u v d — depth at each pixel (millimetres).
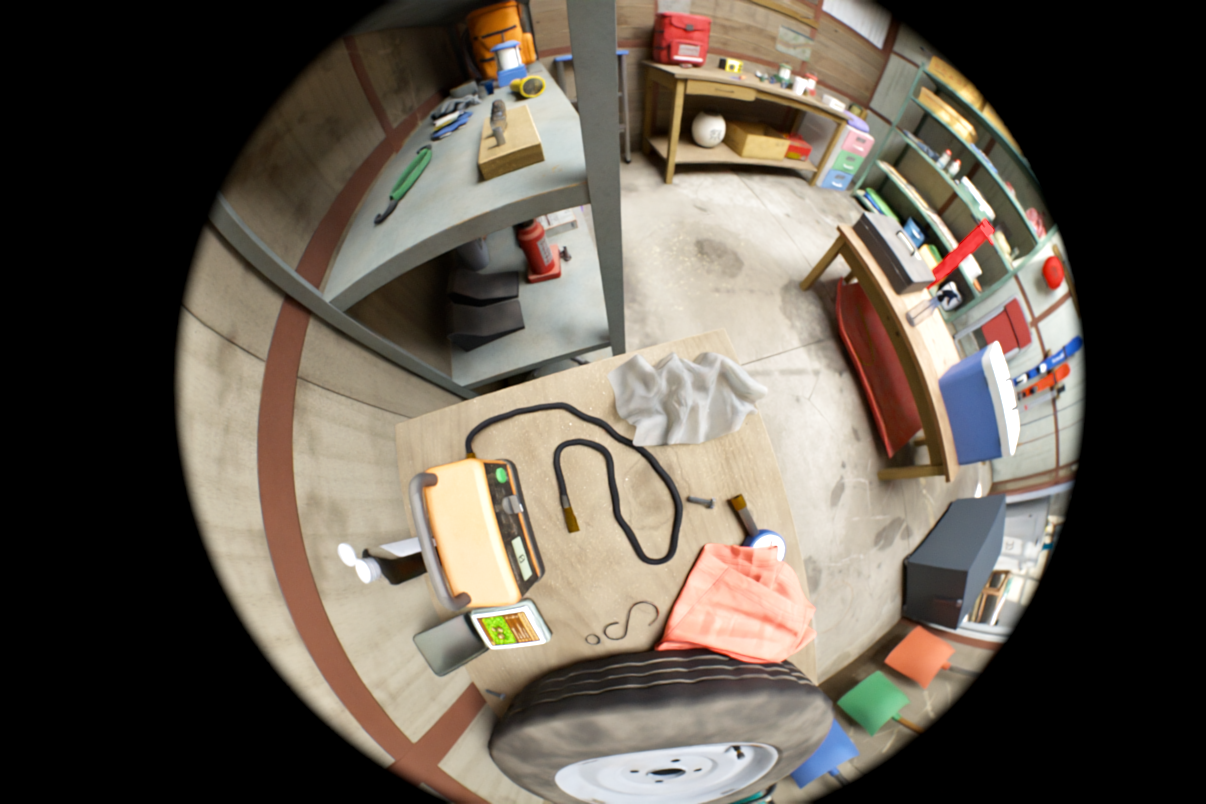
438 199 246
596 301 653
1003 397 304
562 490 330
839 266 1347
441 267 665
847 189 1708
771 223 1430
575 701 160
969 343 1124
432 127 384
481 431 361
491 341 619
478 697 212
